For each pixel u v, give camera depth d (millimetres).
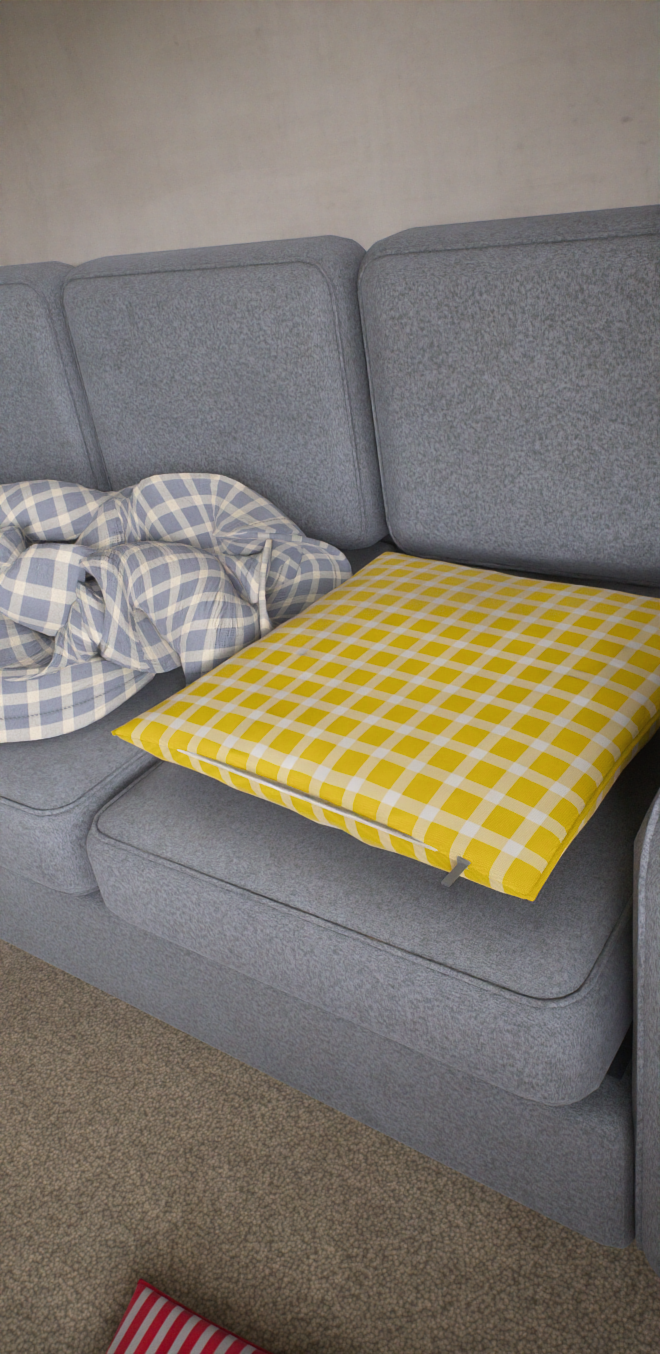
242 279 1204
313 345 1187
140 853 864
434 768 735
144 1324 846
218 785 913
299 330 1184
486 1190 986
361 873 779
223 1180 1039
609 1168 733
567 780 713
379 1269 934
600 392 1015
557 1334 863
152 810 898
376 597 1004
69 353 1475
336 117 1377
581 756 733
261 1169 1043
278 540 1143
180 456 1405
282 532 1083
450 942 707
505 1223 954
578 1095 685
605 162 1209
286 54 1374
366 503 1283
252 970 829
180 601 1014
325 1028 865
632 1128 715
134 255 1354
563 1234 937
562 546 1119
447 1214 971
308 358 1197
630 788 816
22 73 1652
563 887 731
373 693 839
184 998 996
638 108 1161
